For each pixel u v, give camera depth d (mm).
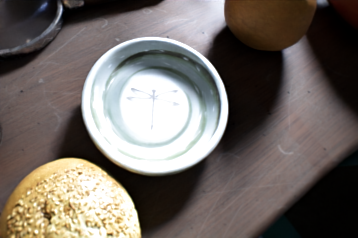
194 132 162
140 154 152
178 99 178
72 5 222
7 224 114
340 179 869
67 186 122
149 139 161
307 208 812
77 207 115
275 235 647
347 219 811
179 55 189
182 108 174
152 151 155
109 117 167
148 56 193
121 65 187
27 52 199
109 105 172
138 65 191
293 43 187
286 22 171
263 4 172
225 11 204
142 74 188
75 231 109
